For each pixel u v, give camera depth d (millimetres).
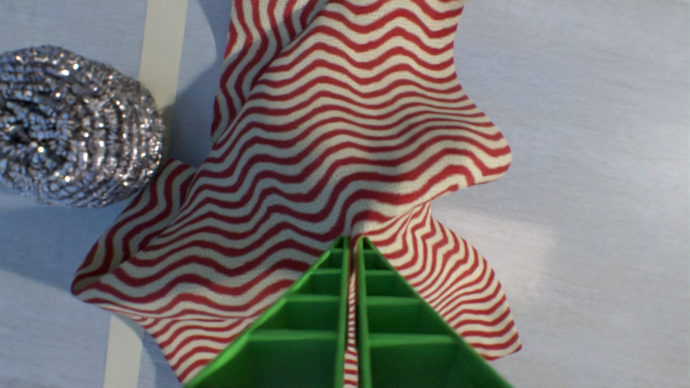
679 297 204
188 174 195
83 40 195
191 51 193
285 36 184
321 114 154
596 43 183
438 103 169
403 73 178
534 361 214
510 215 200
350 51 169
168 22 191
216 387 69
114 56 195
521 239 202
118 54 195
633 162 192
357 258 114
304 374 81
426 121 152
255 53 188
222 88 193
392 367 79
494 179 147
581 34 183
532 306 209
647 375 212
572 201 197
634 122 189
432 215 202
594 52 184
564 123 191
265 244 149
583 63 185
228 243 154
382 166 130
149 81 196
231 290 144
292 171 143
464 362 74
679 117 188
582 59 185
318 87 163
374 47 172
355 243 118
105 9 191
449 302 193
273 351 78
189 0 189
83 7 192
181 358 213
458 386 78
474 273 194
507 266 205
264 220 155
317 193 136
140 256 154
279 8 177
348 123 152
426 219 188
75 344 226
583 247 201
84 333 225
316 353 78
